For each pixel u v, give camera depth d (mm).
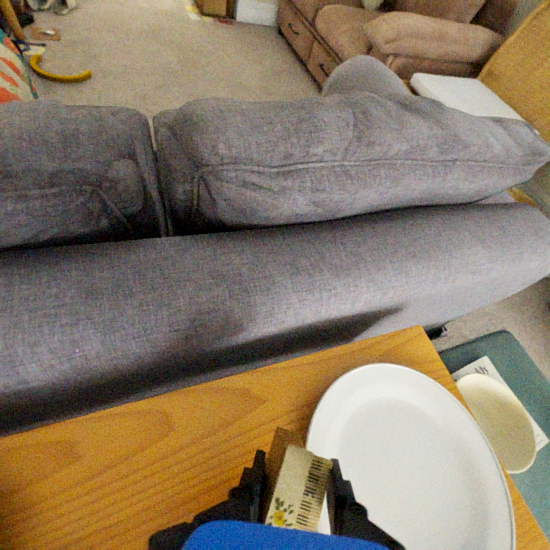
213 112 250
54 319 218
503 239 385
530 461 461
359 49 1569
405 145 293
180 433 247
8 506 203
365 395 285
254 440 255
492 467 266
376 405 286
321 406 264
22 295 222
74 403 299
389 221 361
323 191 286
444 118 336
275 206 288
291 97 1957
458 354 640
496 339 685
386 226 354
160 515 216
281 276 286
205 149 235
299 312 290
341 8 1777
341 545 119
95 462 225
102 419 241
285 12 2306
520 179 409
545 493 509
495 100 1362
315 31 1962
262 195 272
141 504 217
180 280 259
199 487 229
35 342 211
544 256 413
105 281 243
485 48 1523
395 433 275
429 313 501
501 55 1437
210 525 127
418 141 298
